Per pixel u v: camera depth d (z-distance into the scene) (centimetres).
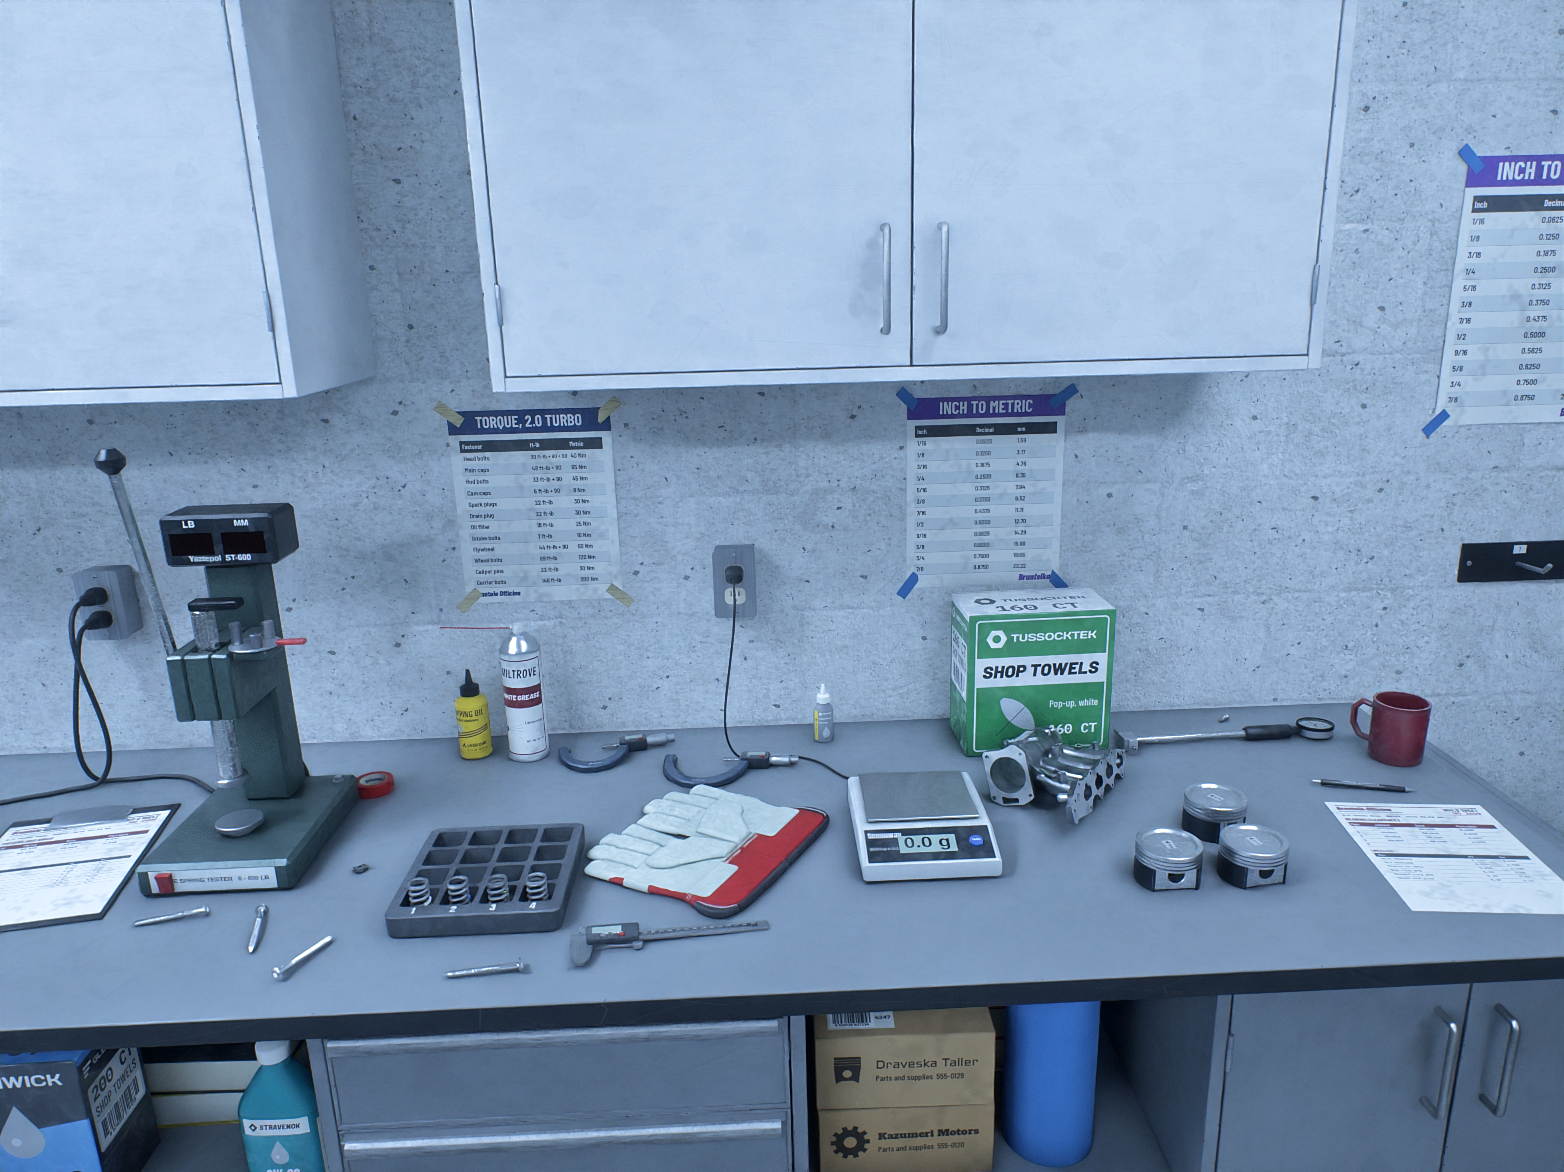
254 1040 119.3
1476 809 156.5
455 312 171.2
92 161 133.5
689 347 142.5
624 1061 127.0
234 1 129.4
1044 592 181.7
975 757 177.0
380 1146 126.4
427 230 167.8
